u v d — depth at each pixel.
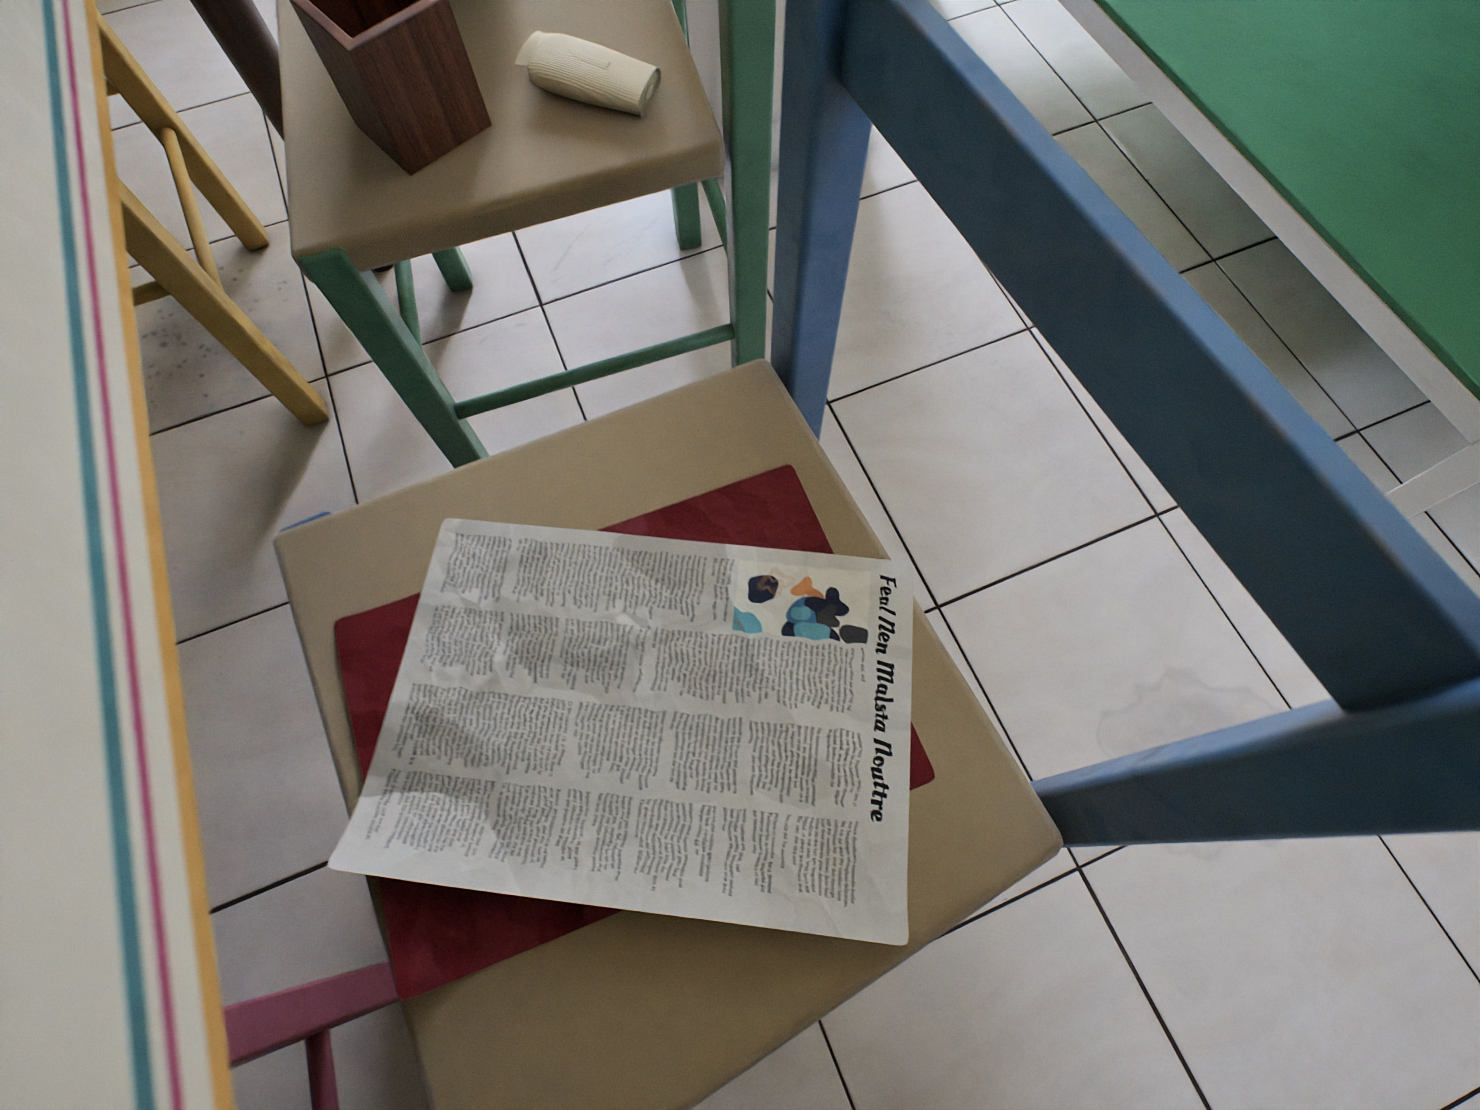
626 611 0.453
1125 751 0.855
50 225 0.237
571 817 0.409
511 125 0.614
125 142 1.246
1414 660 0.192
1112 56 1.022
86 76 0.298
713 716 0.429
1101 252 0.229
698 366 1.062
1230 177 0.930
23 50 0.260
